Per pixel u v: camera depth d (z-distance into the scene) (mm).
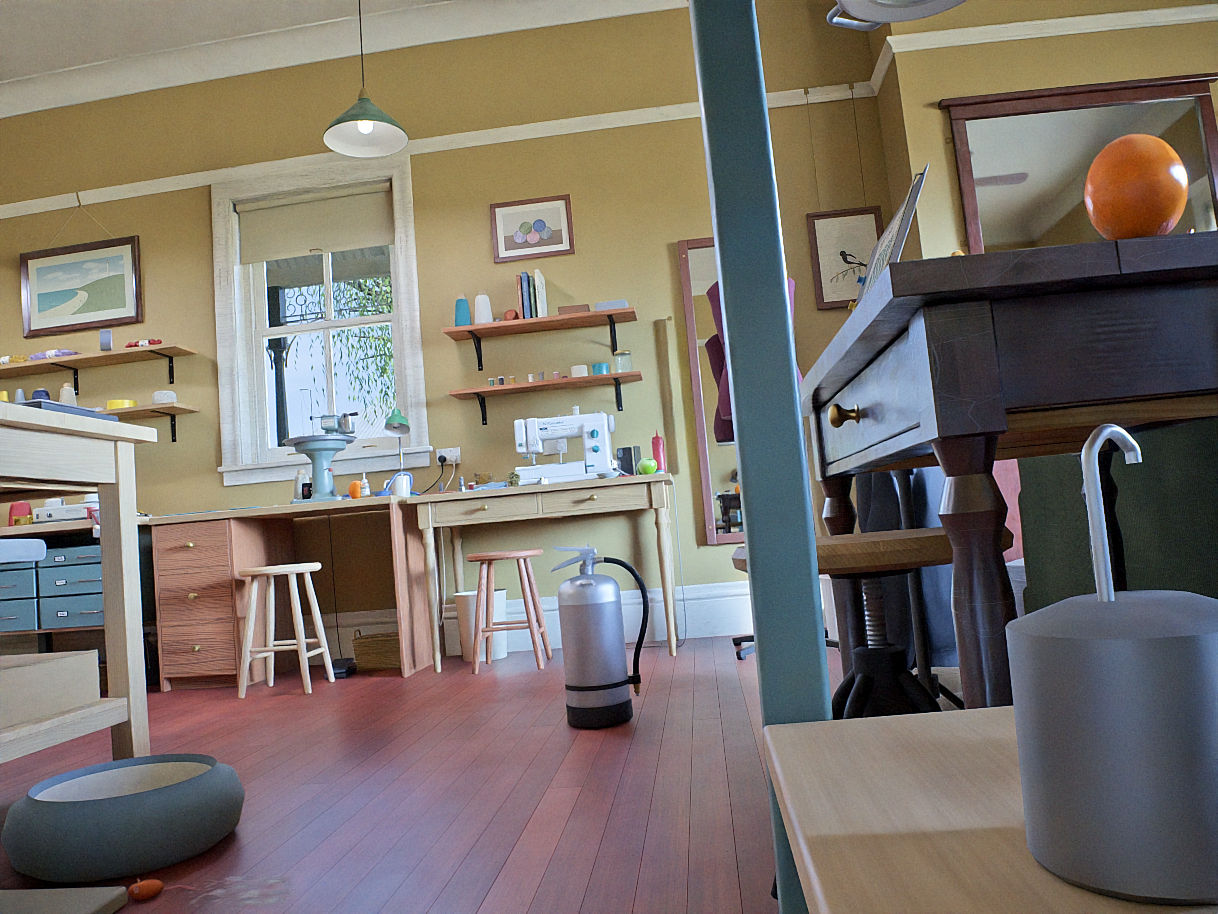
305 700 3187
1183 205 645
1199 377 674
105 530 2157
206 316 4405
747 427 285
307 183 4386
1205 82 3564
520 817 1654
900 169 3864
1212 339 675
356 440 4392
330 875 1423
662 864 1361
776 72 4194
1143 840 130
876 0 1029
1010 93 3626
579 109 4282
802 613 279
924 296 666
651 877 1313
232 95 4482
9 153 4600
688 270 4135
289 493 4290
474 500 3650
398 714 2783
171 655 3667
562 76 4303
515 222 4260
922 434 729
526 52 4332
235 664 3635
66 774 1684
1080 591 1774
